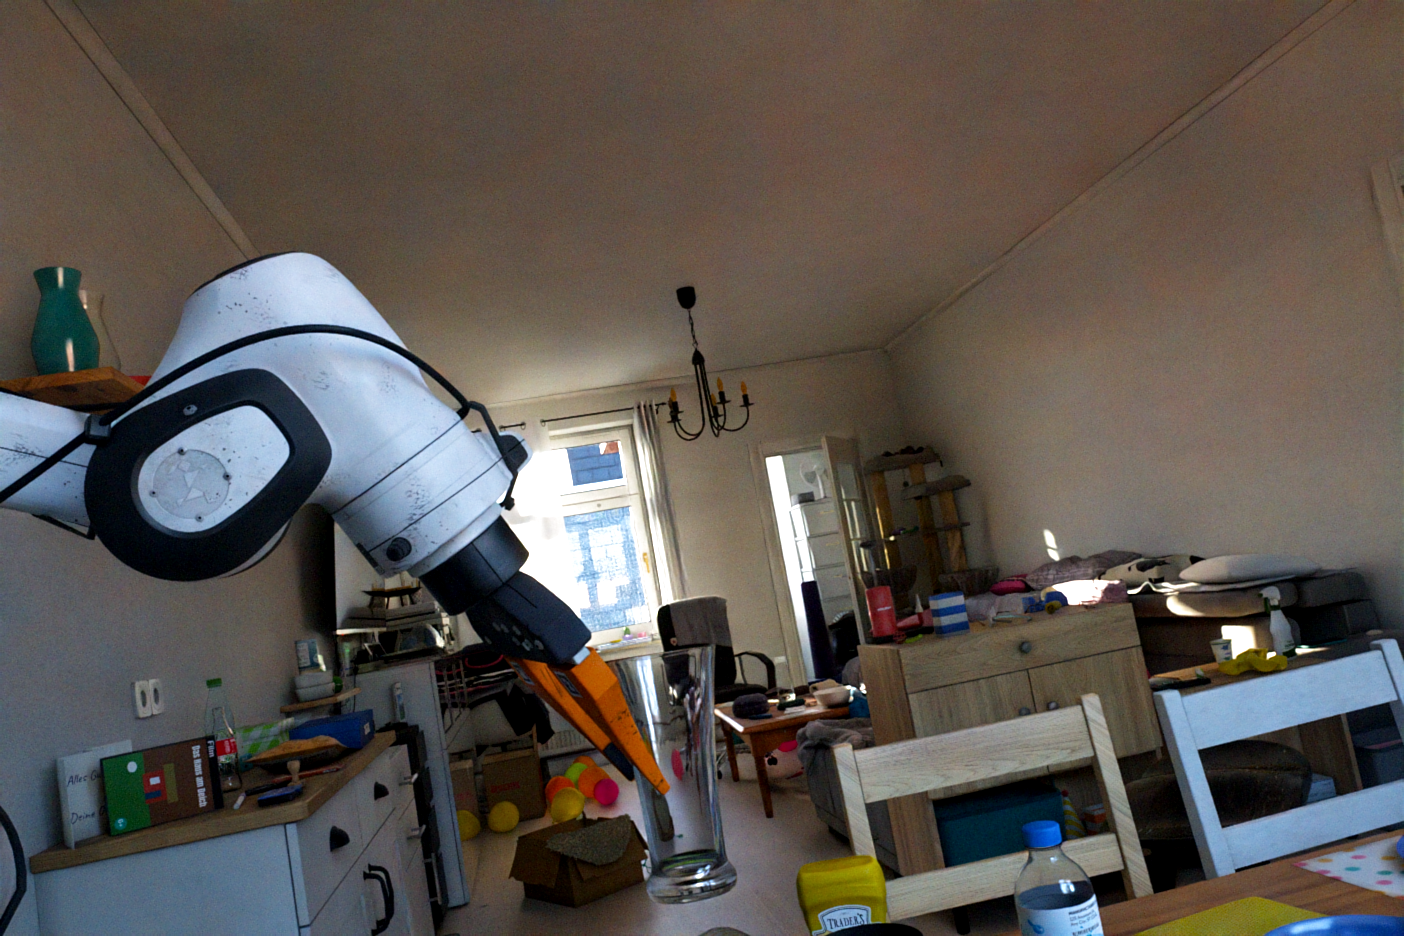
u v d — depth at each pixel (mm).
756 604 8122
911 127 4202
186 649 2731
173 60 2842
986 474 7139
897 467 7781
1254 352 4447
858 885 852
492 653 6783
